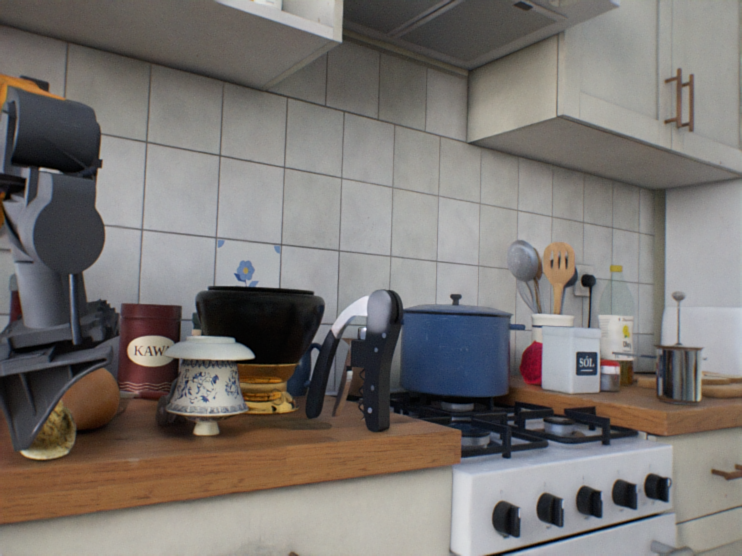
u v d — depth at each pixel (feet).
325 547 2.485
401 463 2.633
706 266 6.675
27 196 1.745
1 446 2.141
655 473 3.574
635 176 6.554
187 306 4.114
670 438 3.867
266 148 4.463
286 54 3.813
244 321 2.919
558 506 2.955
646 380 5.088
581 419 3.733
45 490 1.885
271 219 4.470
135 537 2.083
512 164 5.876
